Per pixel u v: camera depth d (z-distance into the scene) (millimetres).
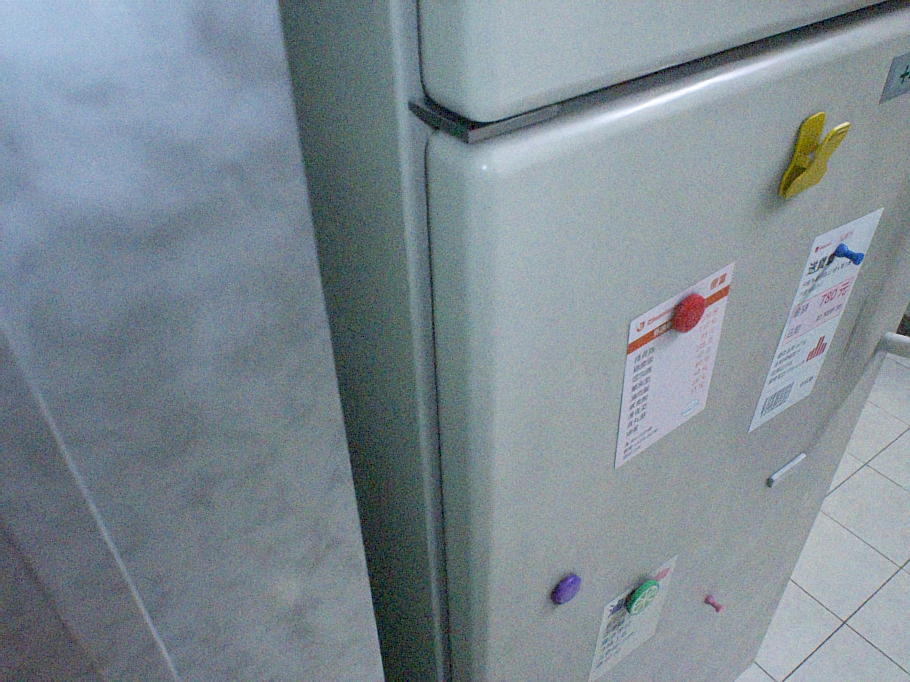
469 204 369
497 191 364
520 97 343
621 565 700
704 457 689
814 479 945
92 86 189
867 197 620
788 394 737
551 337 450
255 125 220
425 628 713
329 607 365
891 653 1407
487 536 527
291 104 224
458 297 411
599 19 347
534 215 387
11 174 188
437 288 427
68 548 243
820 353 734
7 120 182
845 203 600
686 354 565
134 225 214
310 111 476
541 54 337
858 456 1794
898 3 537
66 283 210
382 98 396
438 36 334
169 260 225
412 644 775
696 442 660
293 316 264
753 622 1138
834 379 799
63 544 241
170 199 216
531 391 466
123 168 204
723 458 719
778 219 546
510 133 368
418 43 372
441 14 326
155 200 214
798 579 1536
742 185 494
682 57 398
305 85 467
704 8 386
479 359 427
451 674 745
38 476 224
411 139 398
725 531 834
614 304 473
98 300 218
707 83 426
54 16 177
